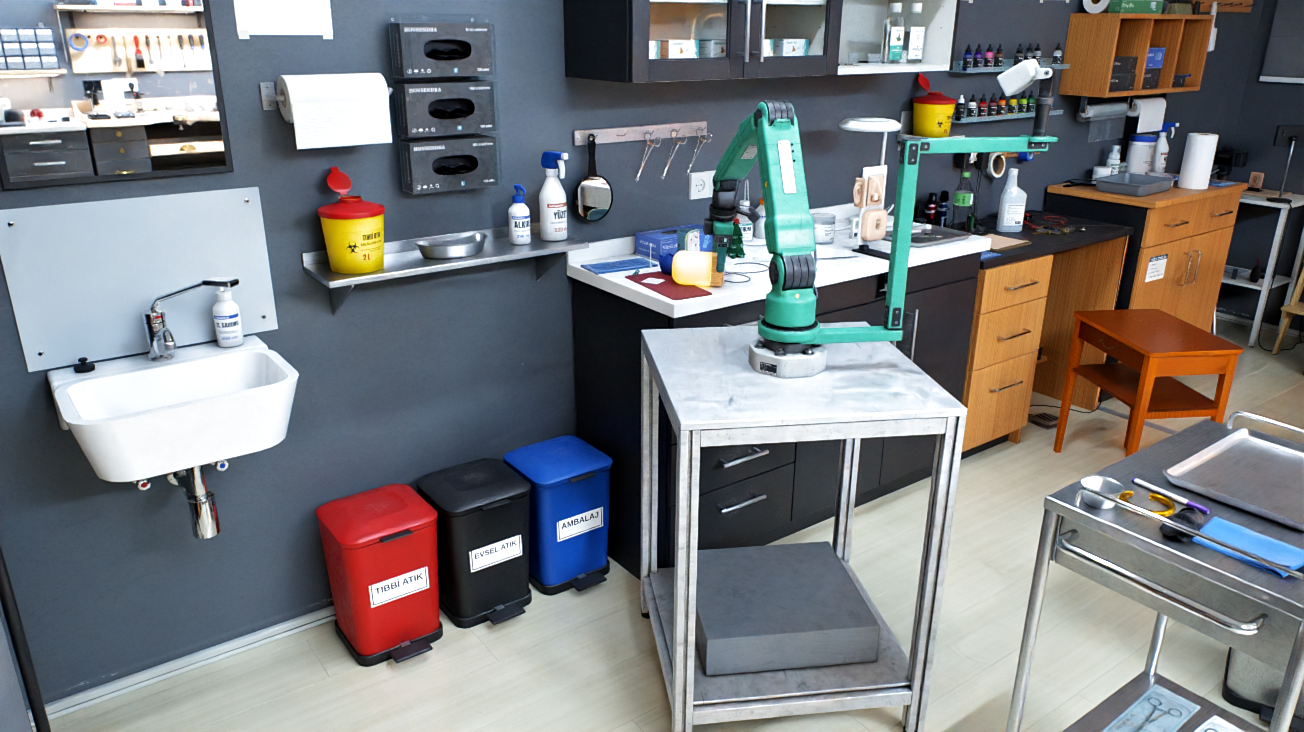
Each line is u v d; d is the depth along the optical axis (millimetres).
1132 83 3971
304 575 2546
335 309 2354
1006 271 3309
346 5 2192
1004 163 3836
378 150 2334
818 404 1920
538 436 2880
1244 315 5228
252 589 2468
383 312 2464
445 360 2614
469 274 2582
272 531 2455
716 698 2105
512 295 2682
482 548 2527
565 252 2548
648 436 2434
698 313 2454
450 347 2612
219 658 2447
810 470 2922
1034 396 4212
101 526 2199
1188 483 1539
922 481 3429
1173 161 4763
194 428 1893
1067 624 2623
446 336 2594
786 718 2263
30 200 1935
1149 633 2588
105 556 2224
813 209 3293
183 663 2397
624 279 2587
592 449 2766
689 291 2469
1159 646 1998
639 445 2658
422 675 2400
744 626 2188
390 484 2555
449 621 2615
